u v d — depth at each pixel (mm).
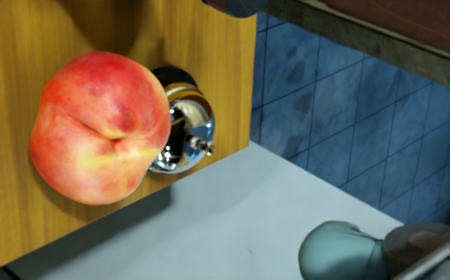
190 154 579
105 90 469
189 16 588
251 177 1188
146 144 493
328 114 2153
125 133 476
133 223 1280
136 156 496
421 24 934
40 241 570
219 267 1170
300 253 168
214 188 1217
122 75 478
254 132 1944
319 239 165
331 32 1160
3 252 549
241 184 1193
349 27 1133
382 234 1053
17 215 545
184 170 596
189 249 1208
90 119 469
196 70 617
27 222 554
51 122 478
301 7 1185
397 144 2514
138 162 497
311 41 1964
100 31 533
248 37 646
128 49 558
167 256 1226
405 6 942
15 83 501
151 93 488
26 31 491
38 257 1368
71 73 481
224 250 1175
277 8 1222
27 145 527
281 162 1168
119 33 546
